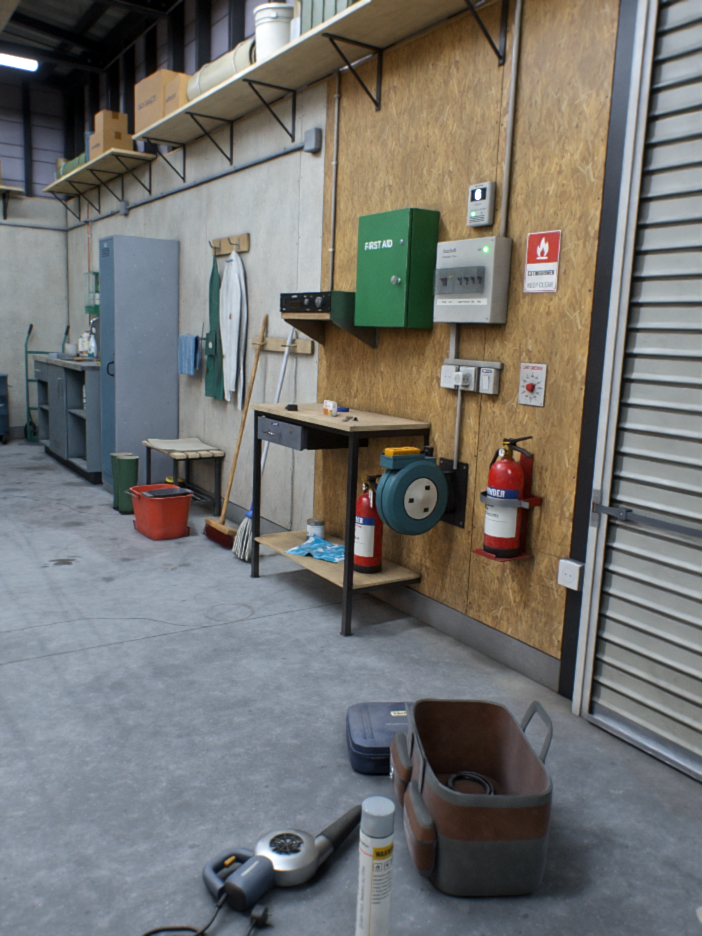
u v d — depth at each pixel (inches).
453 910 66.13
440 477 119.13
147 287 211.77
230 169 182.50
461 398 119.91
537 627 109.89
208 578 150.83
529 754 74.61
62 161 287.79
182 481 207.26
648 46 87.51
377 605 139.59
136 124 200.61
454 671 113.35
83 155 256.27
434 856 67.37
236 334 180.73
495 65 110.41
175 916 64.21
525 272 107.69
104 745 89.76
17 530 179.67
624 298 92.10
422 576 131.44
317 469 158.69
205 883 66.44
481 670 114.05
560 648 106.51
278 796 81.29
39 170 309.93
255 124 172.63
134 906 65.14
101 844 72.71
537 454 107.99
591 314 98.96
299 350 160.24
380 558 131.87
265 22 143.74
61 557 160.49
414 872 70.61
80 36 253.24
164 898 66.18
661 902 68.06
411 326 122.85
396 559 137.44
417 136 125.82
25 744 89.31
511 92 106.97
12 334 310.70
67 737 91.17
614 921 65.60
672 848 75.42
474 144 114.90
